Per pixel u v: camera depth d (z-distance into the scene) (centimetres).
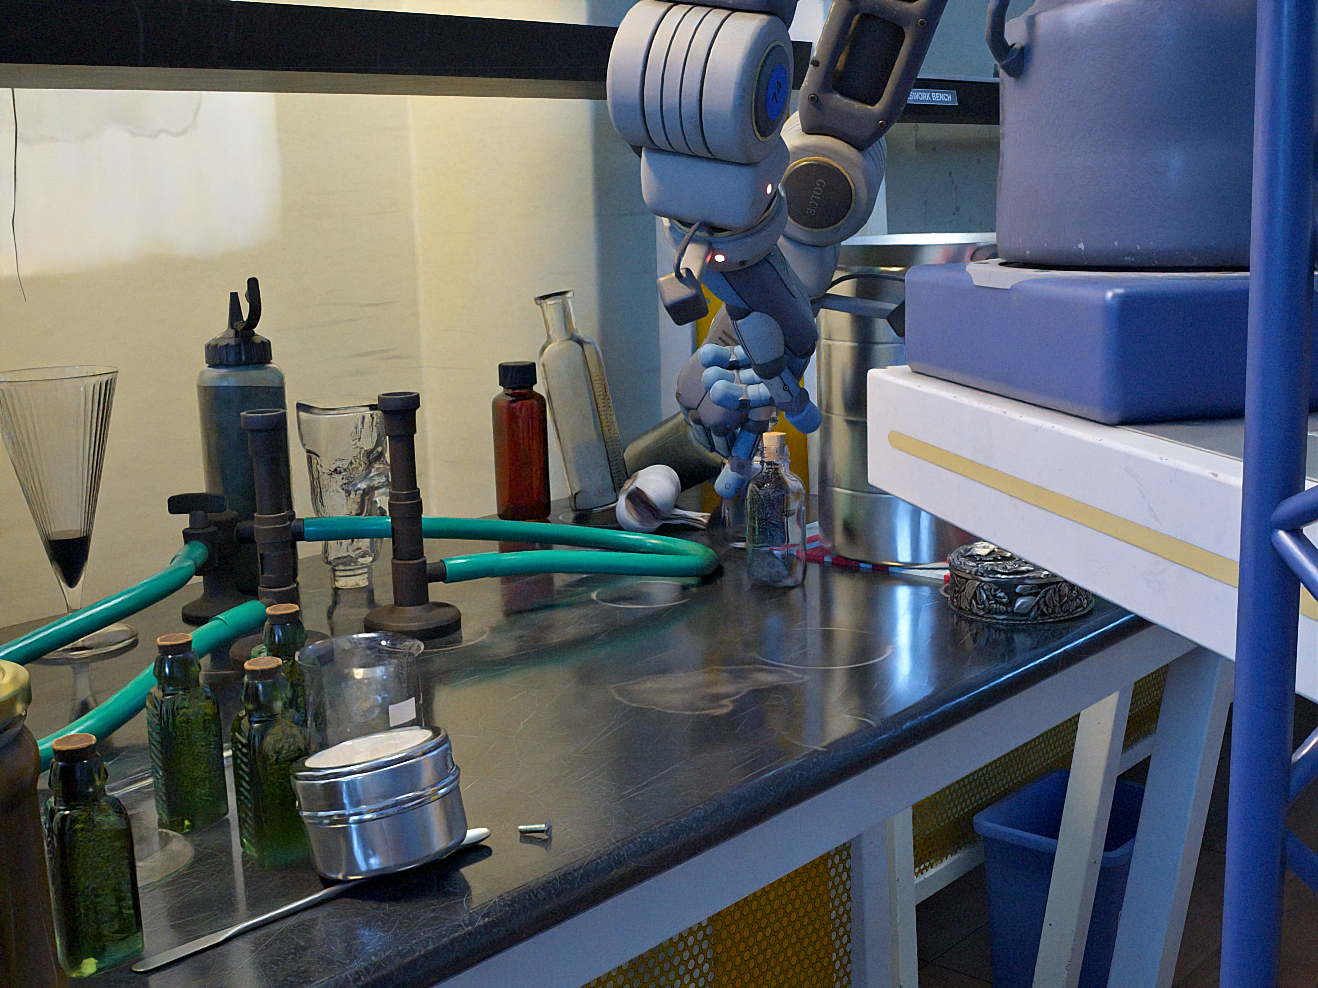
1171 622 40.9
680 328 145.4
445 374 161.2
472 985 61.8
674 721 80.8
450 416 161.8
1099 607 99.2
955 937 231.7
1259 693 26.4
